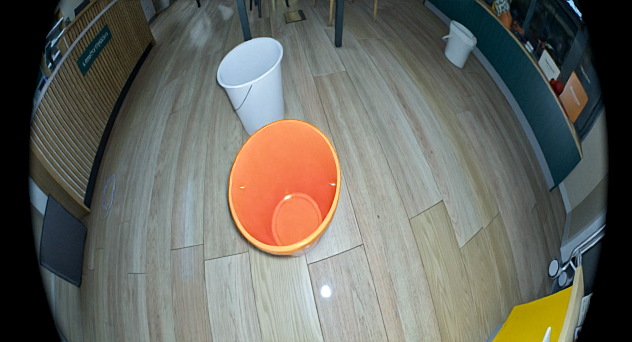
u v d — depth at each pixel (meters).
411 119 0.826
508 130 0.831
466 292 0.471
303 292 0.528
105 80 0.780
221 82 0.562
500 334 0.274
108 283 0.412
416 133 0.788
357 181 0.690
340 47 1.094
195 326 0.446
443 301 0.475
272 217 0.629
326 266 0.564
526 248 0.473
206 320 0.463
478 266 0.504
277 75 0.641
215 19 1.553
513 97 0.918
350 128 0.799
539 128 0.653
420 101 0.885
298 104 0.866
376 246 0.585
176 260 0.545
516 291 0.400
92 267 0.407
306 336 0.467
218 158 0.746
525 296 0.366
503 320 0.366
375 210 0.640
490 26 0.932
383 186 0.679
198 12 1.864
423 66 1.044
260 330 0.471
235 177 0.404
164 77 1.138
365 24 1.273
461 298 0.466
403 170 0.706
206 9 1.846
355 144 0.762
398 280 0.530
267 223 0.579
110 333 0.287
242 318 0.482
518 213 0.567
